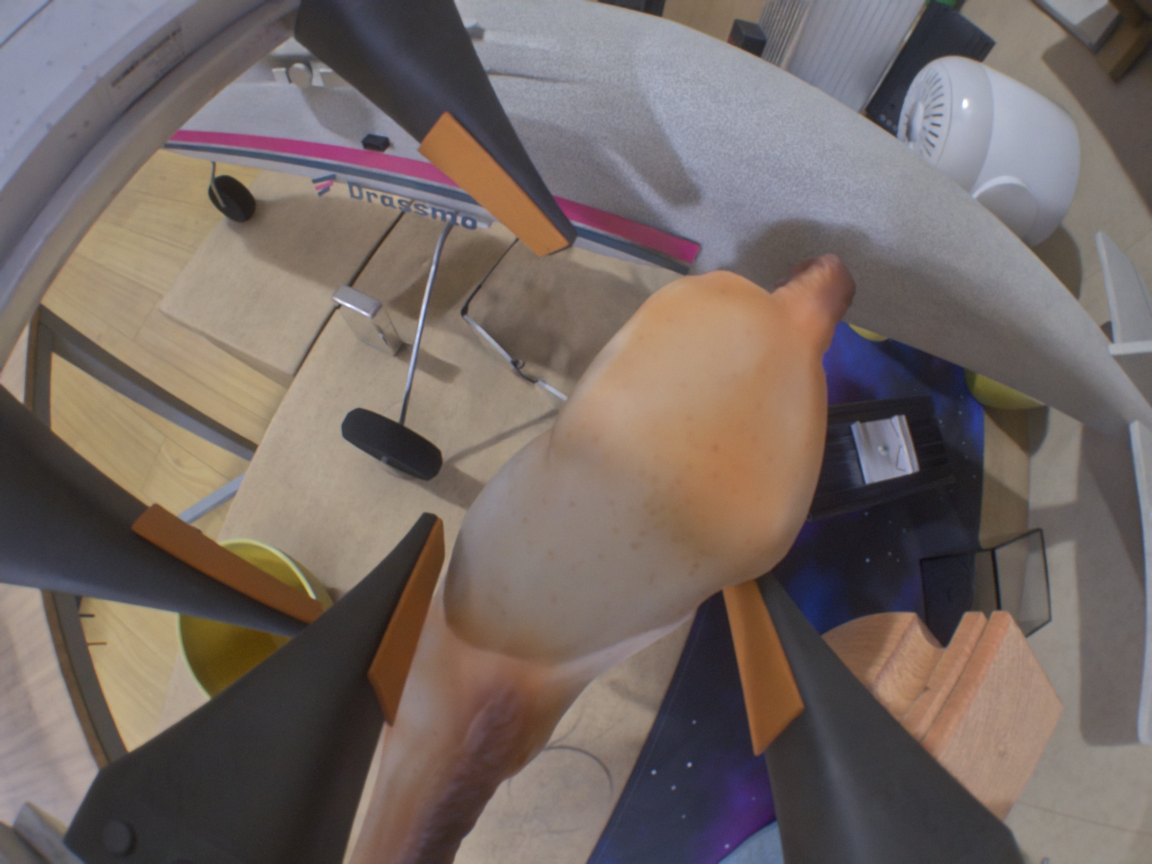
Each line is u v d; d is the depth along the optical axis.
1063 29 0.256
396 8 0.064
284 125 0.171
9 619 0.181
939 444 0.277
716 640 0.271
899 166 0.126
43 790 0.133
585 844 0.221
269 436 0.290
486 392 0.314
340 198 0.364
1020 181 0.227
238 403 1.098
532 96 0.134
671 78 0.123
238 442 0.767
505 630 0.075
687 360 0.072
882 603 0.284
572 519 0.073
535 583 0.075
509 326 0.331
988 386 0.317
